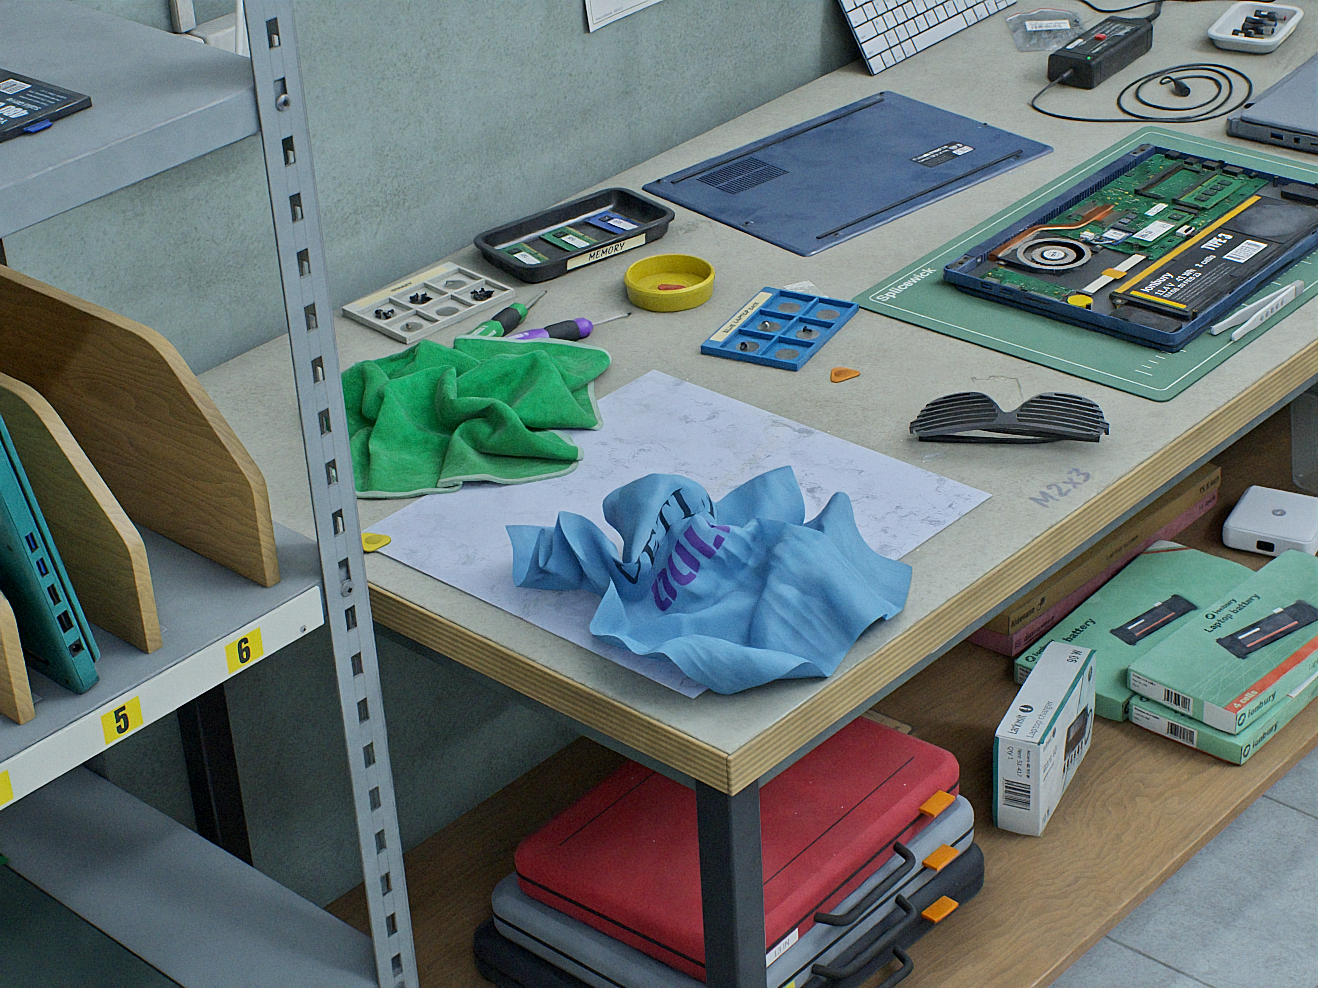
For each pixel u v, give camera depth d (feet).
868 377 6.861
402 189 7.506
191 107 5.104
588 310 7.299
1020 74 8.664
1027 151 8.072
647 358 7.025
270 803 7.876
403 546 6.233
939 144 8.158
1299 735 8.267
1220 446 6.932
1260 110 8.067
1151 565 9.018
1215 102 8.363
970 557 6.060
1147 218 7.511
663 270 7.451
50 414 5.445
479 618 5.948
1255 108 8.083
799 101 8.564
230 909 6.602
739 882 5.811
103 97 5.177
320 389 5.560
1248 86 8.464
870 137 8.237
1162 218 7.478
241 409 6.898
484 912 7.726
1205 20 9.006
